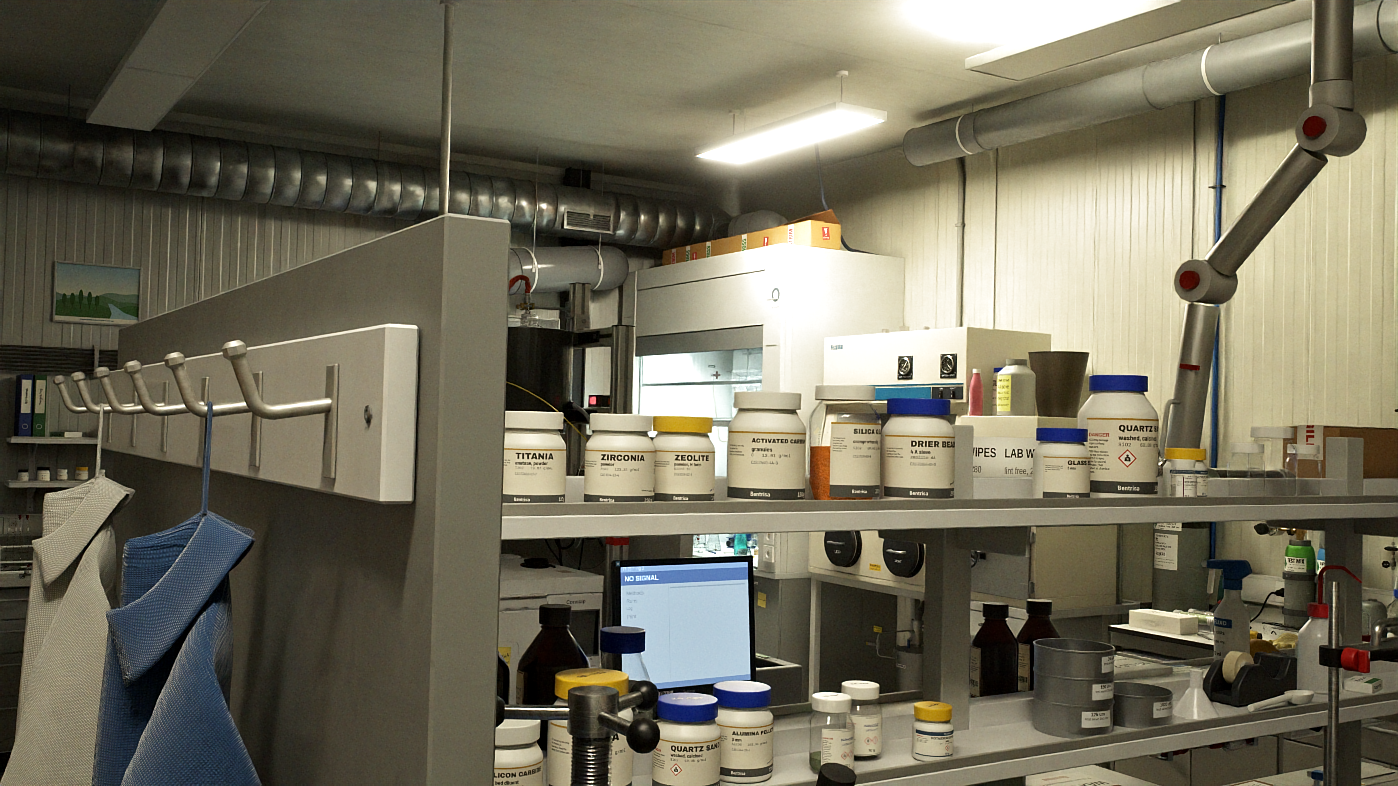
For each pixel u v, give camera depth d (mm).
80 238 6772
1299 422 5240
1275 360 5341
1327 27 2716
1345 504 1891
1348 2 2711
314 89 6443
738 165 8014
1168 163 5830
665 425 1355
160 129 6667
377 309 783
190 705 848
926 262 7181
